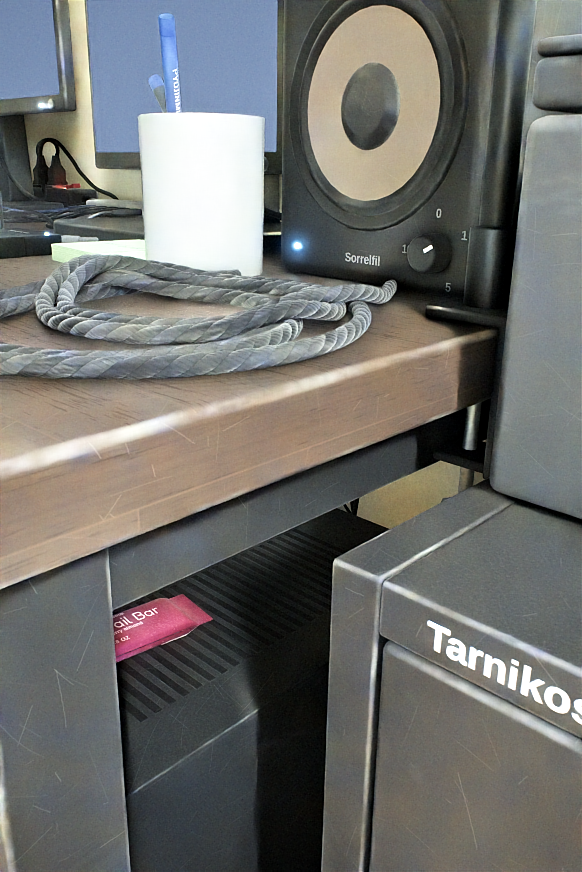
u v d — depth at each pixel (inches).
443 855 10.55
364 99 17.58
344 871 12.20
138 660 21.91
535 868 9.47
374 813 11.38
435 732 10.12
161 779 17.93
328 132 18.93
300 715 21.56
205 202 18.68
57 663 10.44
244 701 20.31
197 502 9.70
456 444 16.37
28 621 9.93
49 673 10.38
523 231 11.10
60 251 22.73
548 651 8.74
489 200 14.26
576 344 10.92
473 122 15.87
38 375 10.52
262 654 22.27
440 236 16.85
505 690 9.17
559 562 10.72
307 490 13.85
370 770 11.30
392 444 15.52
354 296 14.62
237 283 17.64
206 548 12.30
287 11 19.16
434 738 10.16
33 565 8.16
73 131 51.36
